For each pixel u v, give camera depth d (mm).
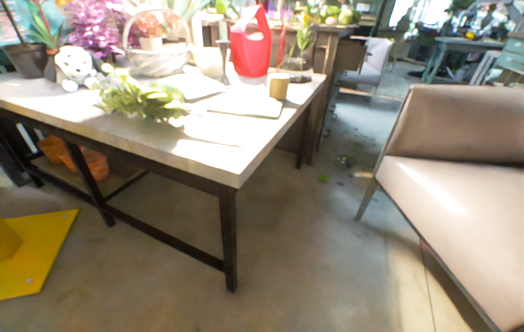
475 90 780
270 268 961
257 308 825
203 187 593
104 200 1035
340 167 1621
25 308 788
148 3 1060
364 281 920
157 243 1046
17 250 968
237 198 1321
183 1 1186
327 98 1355
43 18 1110
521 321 472
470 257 582
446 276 941
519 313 475
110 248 1013
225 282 904
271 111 706
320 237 1103
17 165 1304
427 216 723
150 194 1326
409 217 807
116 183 1140
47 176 1198
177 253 1007
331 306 836
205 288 881
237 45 1028
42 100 784
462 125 780
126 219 968
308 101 921
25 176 1427
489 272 536
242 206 1268
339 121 2317
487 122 765
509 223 570
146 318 783
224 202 584
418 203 763
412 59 4360
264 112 697
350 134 2082
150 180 1435
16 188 1327
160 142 547
